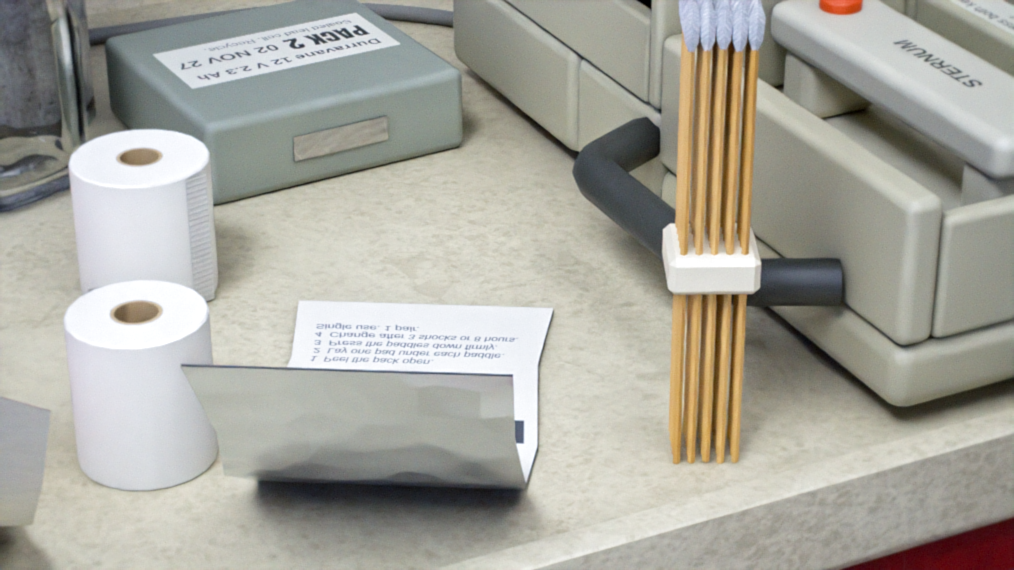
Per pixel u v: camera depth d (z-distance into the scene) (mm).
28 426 583
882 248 713
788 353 781
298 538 684
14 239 858
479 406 621
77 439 713
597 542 661
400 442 643
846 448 728
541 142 933
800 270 734
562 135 904
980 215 708
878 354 728
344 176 906
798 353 781
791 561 695
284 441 648
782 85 853
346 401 623
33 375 770
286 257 845
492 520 692
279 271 835
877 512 702
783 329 796
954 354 728
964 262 712
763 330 795
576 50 877
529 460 718
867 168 717
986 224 710
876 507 701
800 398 755
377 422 632
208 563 673
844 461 698
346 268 837
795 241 760
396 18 1049
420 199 887
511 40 928
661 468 718
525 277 830
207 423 712
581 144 890
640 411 748
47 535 686
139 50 931
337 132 894
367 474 672
